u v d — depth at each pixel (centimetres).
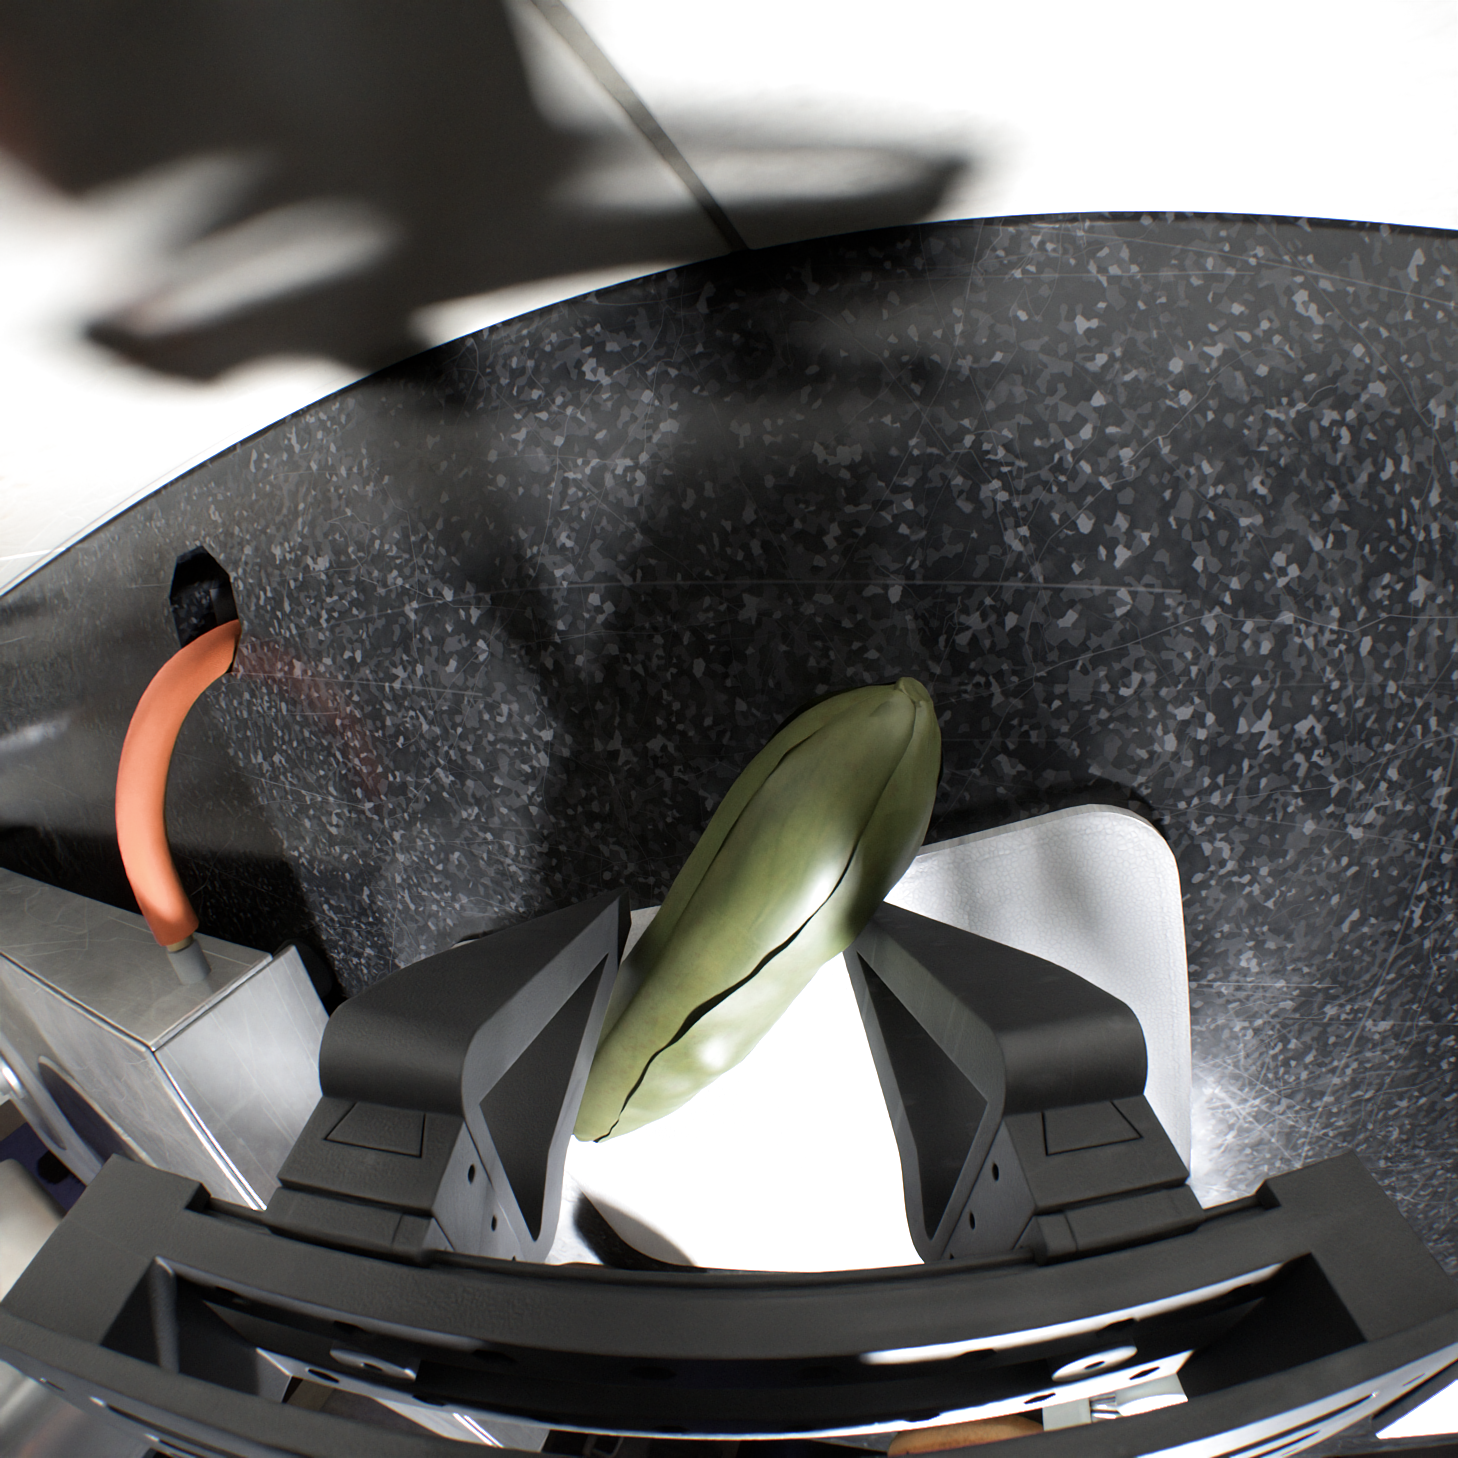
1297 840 11.5
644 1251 23.2
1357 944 11.8
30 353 6.4
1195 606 10.8
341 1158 5.7
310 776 18.8
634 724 14.9
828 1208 18.9
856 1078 16.4
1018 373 10.3
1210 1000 13.3
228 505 16.1
